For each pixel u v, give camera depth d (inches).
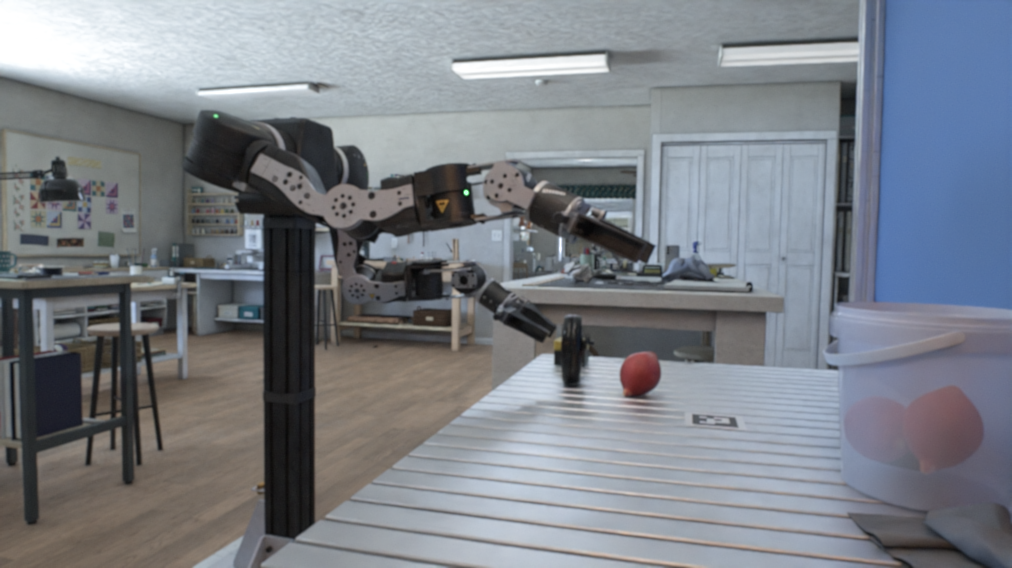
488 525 23.08
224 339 284.05
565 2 157.06
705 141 232.94
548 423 37.16
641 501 25.56
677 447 32.83
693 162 234.60
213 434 140.55
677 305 75.36
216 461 122.92
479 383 201.34
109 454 125.08
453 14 166.65
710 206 233.84
